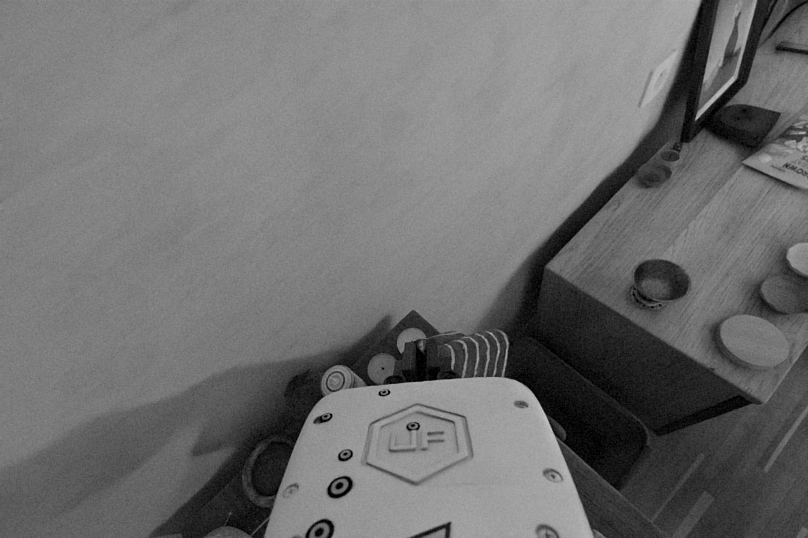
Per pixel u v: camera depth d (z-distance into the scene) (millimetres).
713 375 568
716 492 898
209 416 383
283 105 248
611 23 469
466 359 284
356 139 305
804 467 883
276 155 266
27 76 164
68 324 237
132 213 224
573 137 590
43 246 204
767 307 591
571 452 361
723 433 954
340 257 377
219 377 359
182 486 422
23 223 193
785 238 640
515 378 1145
